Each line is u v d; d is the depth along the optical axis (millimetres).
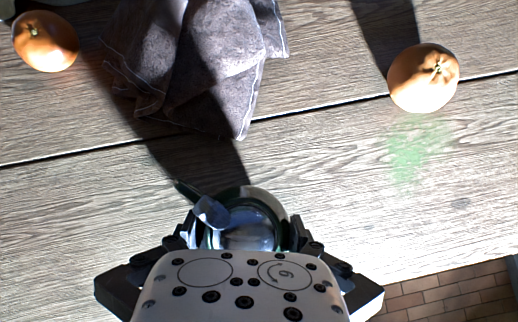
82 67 306
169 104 272
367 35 326
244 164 308
